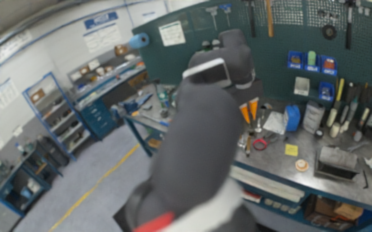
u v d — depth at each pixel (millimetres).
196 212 151
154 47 1630
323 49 629
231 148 168
